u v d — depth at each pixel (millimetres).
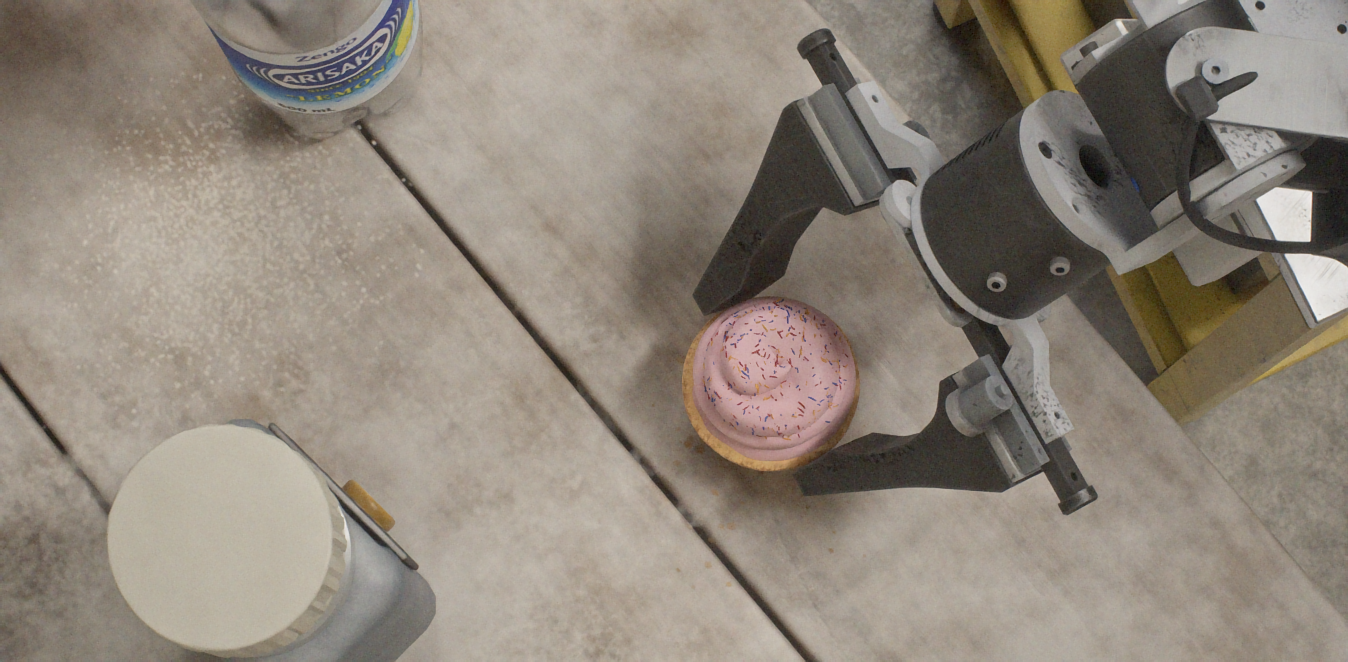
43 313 914
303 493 710
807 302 915
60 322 914
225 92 929
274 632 703
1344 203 781
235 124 927
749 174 924
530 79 930
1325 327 1370
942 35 1826
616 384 910
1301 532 1762
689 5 935
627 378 910
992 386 799
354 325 914
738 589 898
